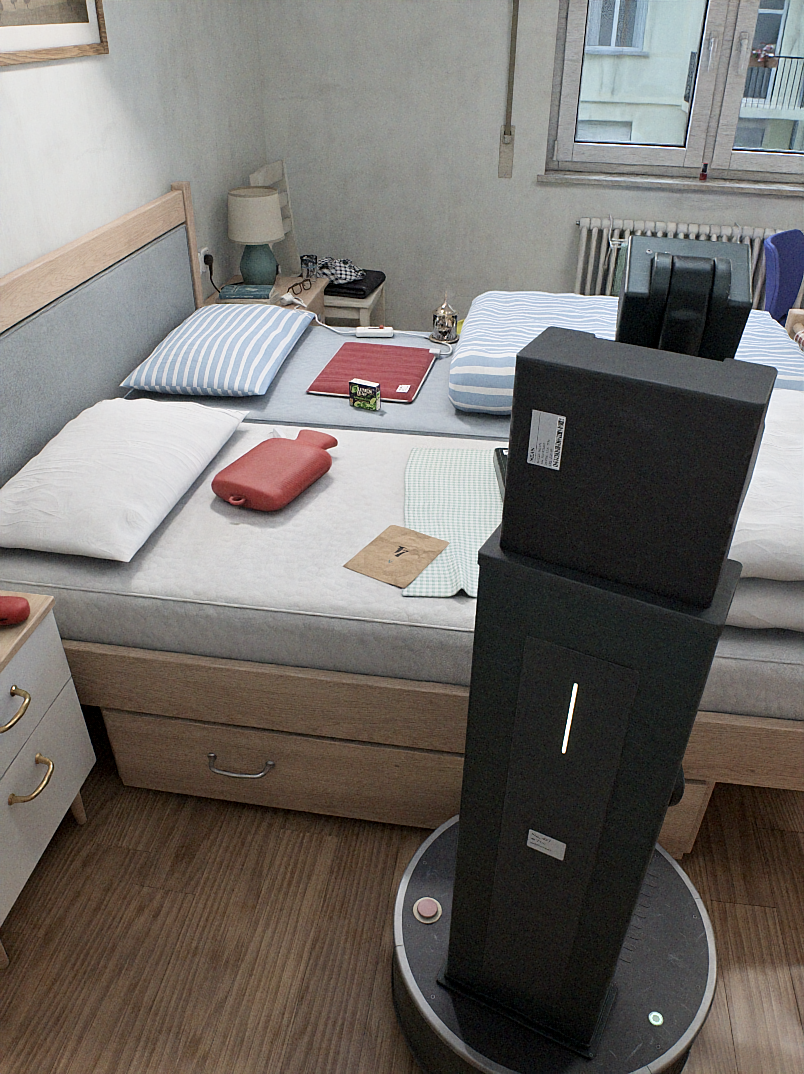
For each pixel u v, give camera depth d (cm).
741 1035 139.6
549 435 71.3
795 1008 143.3
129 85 234.2
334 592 155.5
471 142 347.4
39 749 148.3
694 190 343.4
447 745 159.5
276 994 146.5
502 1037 116.9
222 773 168.0
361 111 347.3
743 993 146.0
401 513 179.4
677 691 76.2
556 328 74.7
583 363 67.4
